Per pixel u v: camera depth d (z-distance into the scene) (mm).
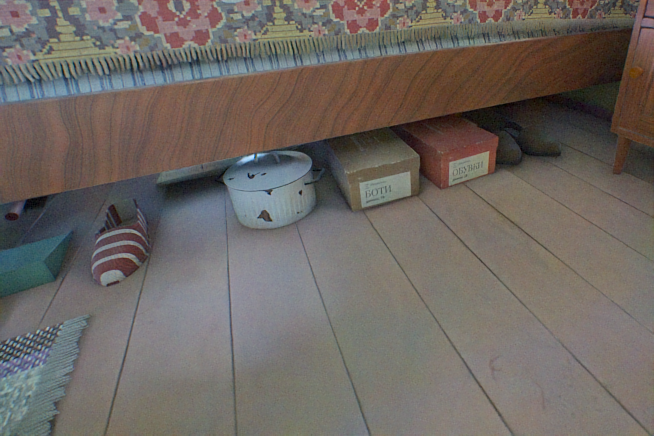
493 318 607
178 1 580
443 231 822
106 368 549
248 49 648
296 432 461
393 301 647
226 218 899
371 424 467
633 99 907
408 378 520
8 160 549
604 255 732
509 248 762
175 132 631
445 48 807
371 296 659
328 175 1080
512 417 468
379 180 896
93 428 474
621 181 989
